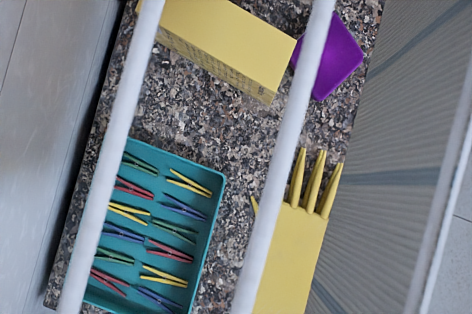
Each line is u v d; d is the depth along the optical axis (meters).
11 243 0.790
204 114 0.970
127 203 0.964
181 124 0.969
